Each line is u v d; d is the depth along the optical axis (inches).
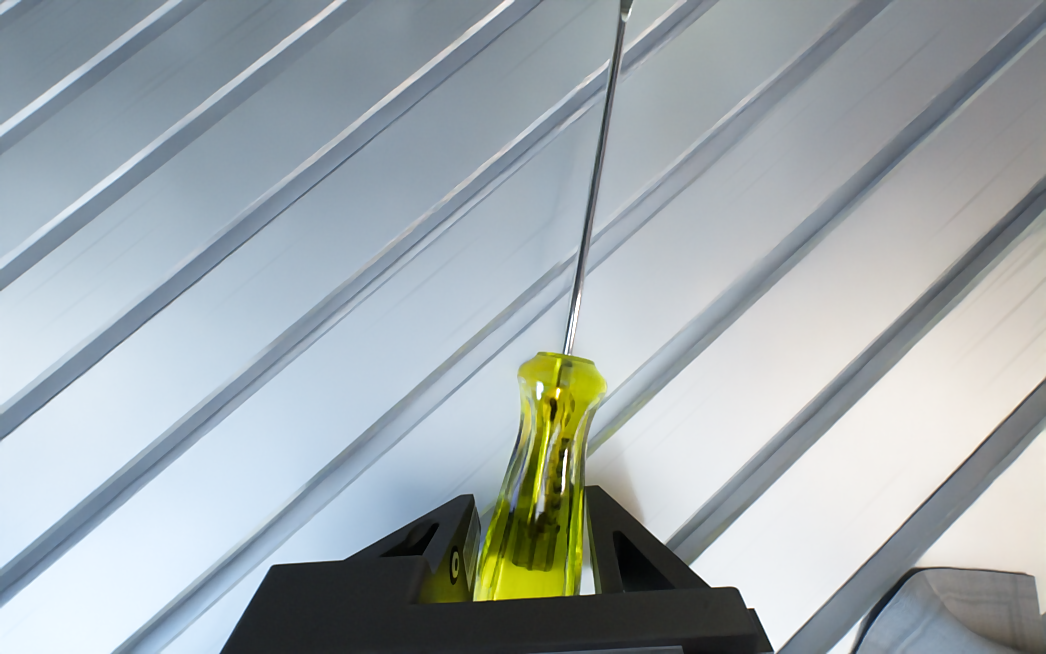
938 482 5.21
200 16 6.37
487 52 6.17
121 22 6.39
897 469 5.24
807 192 5.76
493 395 5.49
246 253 5.83
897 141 6.33
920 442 5.28
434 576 3.15
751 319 5.54
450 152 5.97
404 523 5.29
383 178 5.94
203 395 5.58
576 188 5.85
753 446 5.32
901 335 5.77
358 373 5.57
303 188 6.31
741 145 5.88
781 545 5.15
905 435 5.29
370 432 5.52
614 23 6.19
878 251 5.63
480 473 5.35
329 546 5.28
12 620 5.25
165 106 6.18
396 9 6.31
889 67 5.99
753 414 5.37
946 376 5.38
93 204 6.15
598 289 5.65
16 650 5.20
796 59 6.12
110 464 5.48
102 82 6.26
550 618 2.54
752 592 5.09
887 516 5.17
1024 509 5.14
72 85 6.36
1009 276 5.54
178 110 6.16
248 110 6.14
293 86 6.17
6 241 5.94
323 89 6.15
